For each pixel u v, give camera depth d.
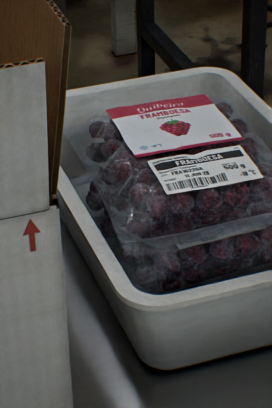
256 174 0.726
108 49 3.470
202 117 0.796
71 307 0.749
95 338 0.720
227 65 3.343
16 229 0.571
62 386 0.637
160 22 3.650
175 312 0.652
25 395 0.631
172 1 3.810
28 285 0.592
